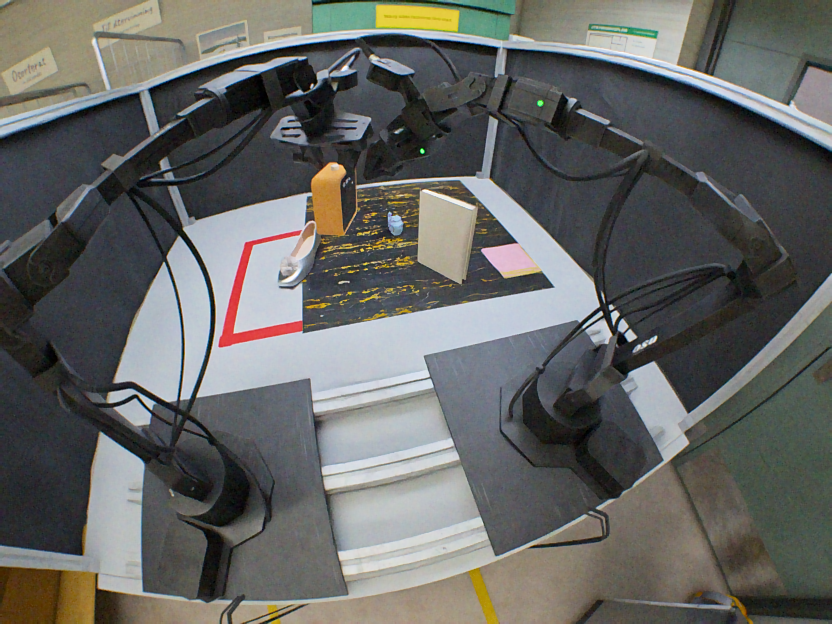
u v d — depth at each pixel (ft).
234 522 1.103
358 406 1.703
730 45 1.379
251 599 0.871
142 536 0.913
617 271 2.405
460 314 2.361
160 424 1.399
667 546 2.879
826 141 0.439
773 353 0.983
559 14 3.073
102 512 0.994
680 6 1.389
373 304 2.387
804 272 0.785
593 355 1.375
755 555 1.804
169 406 0.772
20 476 0.562
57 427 0.951
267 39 3.282
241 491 1.168
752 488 2.168
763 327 1.114
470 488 1.381
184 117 0.531
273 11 2.910
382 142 0.956
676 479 3.628
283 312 2.296
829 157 0.477
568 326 2.123
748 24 1.052
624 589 2.571
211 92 0.569
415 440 1.685
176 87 2.019
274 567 1.011
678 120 1.330
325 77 0.827
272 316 2.263
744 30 1.130
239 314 2.260
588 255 2.742
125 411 1.531
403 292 2.491
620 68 1.566
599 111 1.995
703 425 3.207
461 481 1.529
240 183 3.333
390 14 2.494
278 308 2.323
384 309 2.356
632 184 0.690
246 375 1.888
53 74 1.595
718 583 2.181
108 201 0.432
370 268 2.683
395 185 3.930
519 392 1.543
